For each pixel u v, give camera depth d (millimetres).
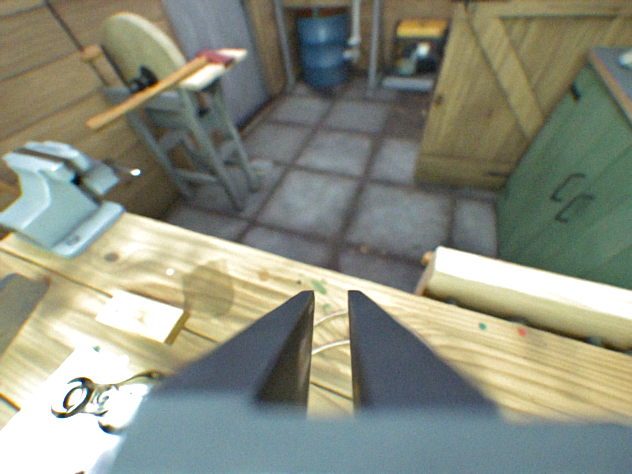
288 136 2269
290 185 1848
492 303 381
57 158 405
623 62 775
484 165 1491
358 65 3085
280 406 55
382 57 2760
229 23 2056
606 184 701
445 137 1450
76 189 442
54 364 324
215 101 1313
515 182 1298
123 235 457
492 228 1467
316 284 364
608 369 272
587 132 835
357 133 2213
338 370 293
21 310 360
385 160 1943
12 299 351
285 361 60
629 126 671
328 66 2687
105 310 345
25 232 395
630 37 939
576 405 256
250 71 2426
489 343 298
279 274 380
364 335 63
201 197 1851
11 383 313
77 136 1220
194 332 347
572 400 259
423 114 2317
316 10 2394
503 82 1149
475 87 1214
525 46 1046
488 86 1195
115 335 341
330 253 1449
